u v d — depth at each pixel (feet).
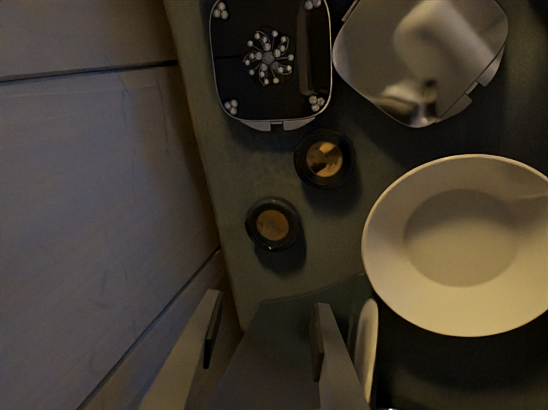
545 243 0.722
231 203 0.919
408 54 0.684
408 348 0.930
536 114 0.702
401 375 0.960
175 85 0.919
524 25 0.662
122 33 0.754
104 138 0.691
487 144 0.739
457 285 0.819
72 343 0.598
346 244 0.880
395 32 0.678
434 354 0.918
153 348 0.778
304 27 0.720
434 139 0.759
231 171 0.891
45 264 0.564
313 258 0.913
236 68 0.776
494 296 0.789
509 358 0.873
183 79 0.851
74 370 0.598
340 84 0.769
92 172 0.659
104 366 0.655
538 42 0.665
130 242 0.735
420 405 0.958
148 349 0.764
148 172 0.801
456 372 0.919
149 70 0.828
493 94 0.708
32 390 0.531
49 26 0.597
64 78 0.619
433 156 0.770
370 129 0.783
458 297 0.815
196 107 0.861
